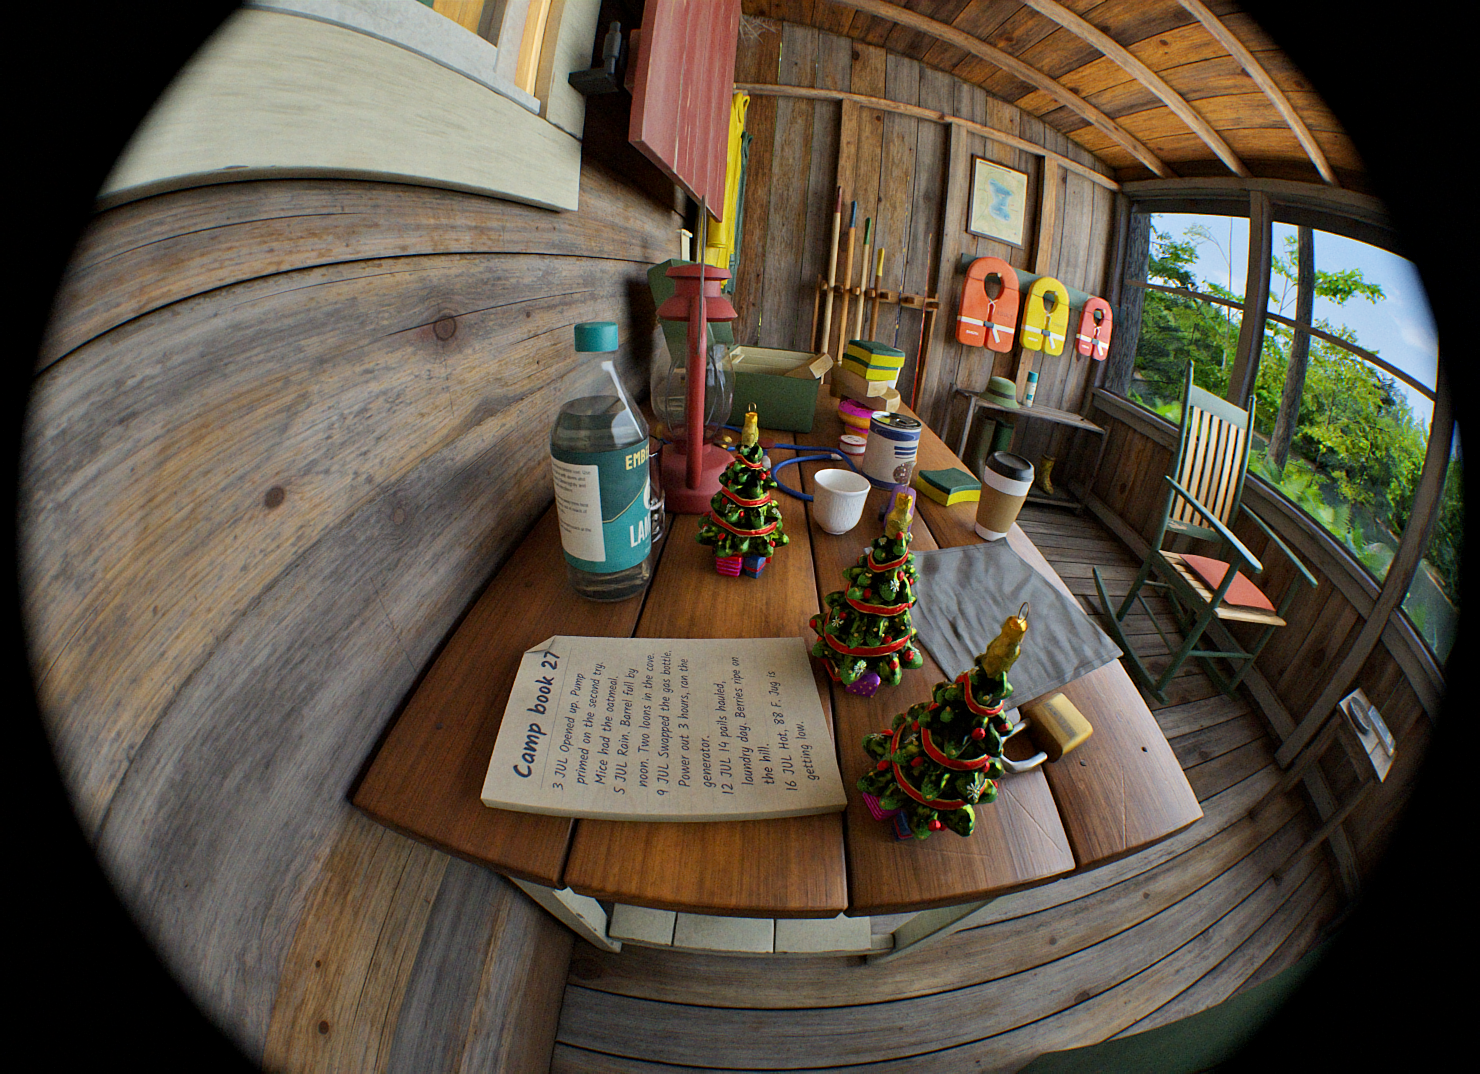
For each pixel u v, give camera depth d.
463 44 0.188
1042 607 0.433
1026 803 0.242
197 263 0.076
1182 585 1.096
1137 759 0.255
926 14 1.041
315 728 0.192
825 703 0.327
